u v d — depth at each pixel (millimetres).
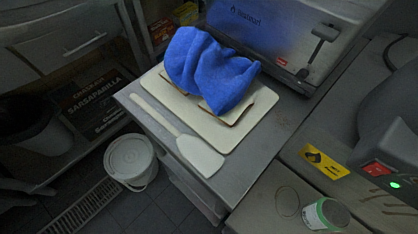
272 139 450
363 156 327
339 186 518
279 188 592
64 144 1169
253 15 452
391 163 303
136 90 514
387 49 537
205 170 402
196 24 1274
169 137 450
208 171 402
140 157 1136
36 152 1209
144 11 1332
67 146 1195
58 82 1462
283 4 392
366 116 388
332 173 502
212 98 438
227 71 487
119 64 1689
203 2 1266
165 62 480
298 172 608
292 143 536
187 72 450
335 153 452
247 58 544
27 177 1141
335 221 450
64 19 730
